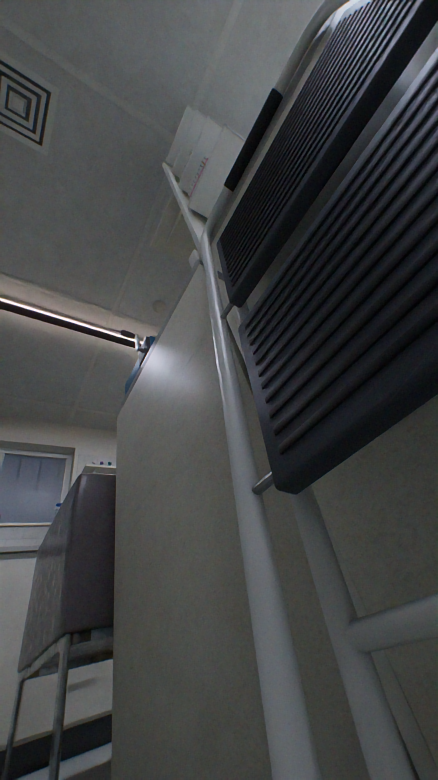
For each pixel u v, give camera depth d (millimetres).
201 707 381
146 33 1374
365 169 224
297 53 532
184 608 461
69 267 2027
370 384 153
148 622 546
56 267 2009
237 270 389
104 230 1914
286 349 233
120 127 1582
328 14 475
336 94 307
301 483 184
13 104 1426
